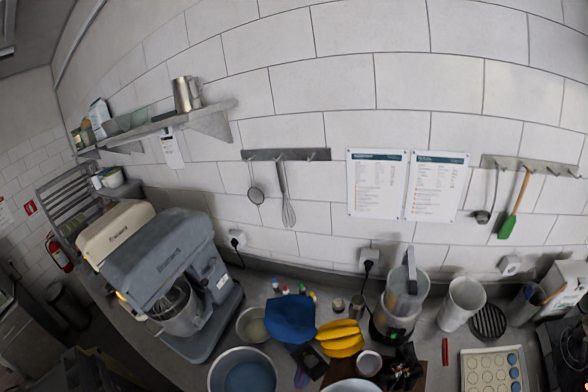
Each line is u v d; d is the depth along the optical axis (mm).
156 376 1109
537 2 170
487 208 501
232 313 798
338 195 682
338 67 491
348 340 597
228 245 1066
